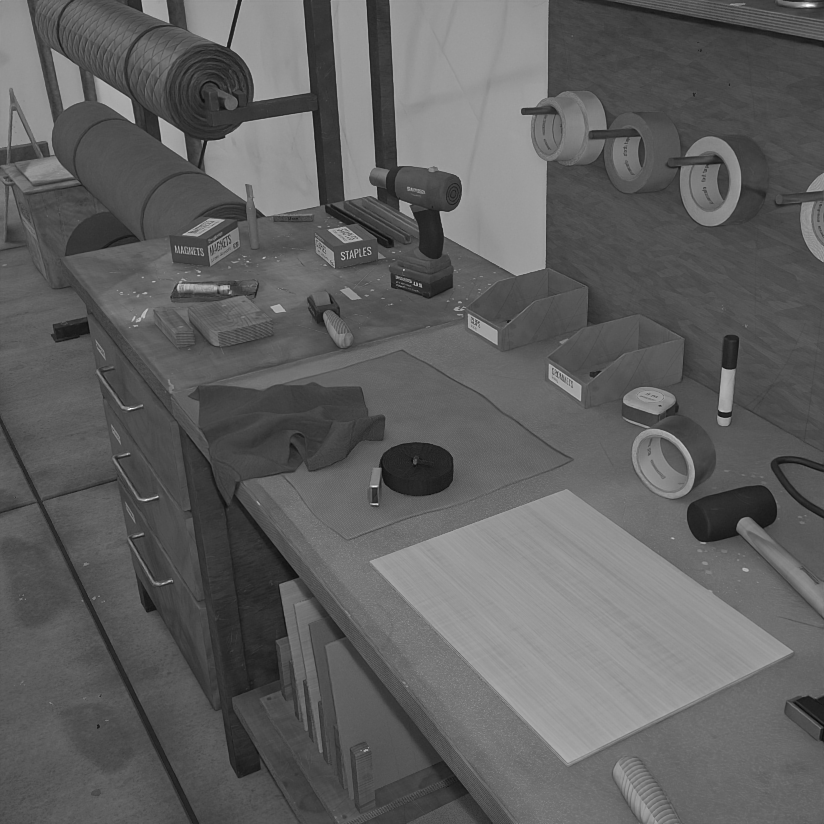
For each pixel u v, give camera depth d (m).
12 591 2.938
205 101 2.658
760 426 1.690
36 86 6.499
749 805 1.063
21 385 4.007
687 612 1.306
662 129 1.701
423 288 2.175
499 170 2.959
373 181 2.184
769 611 1.311
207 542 2.076
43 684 2.618
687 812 1.059
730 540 1.438
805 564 1.387
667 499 1.527
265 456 1.663
